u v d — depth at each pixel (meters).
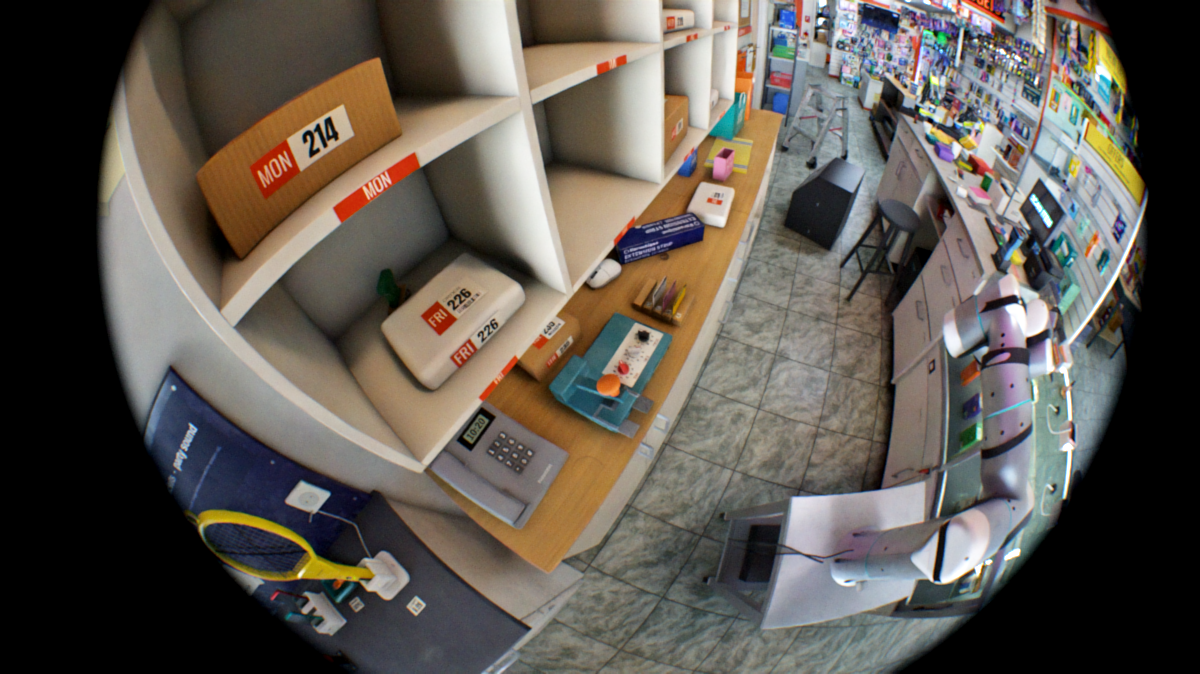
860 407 1.224
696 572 0.769
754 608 0.322
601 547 0.894
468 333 0.344
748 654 0.356
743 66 2.011
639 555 0.859
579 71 0.325
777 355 1.558
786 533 0.421
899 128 2.033
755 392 1.415
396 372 0.332
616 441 0.550
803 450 1.133
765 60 3.515
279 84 0.212
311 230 0.139
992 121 2.596
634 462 0.700
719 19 0.874
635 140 0.599
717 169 1.215
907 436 0.843
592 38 0.510
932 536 0.144
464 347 0.338
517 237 0.411
